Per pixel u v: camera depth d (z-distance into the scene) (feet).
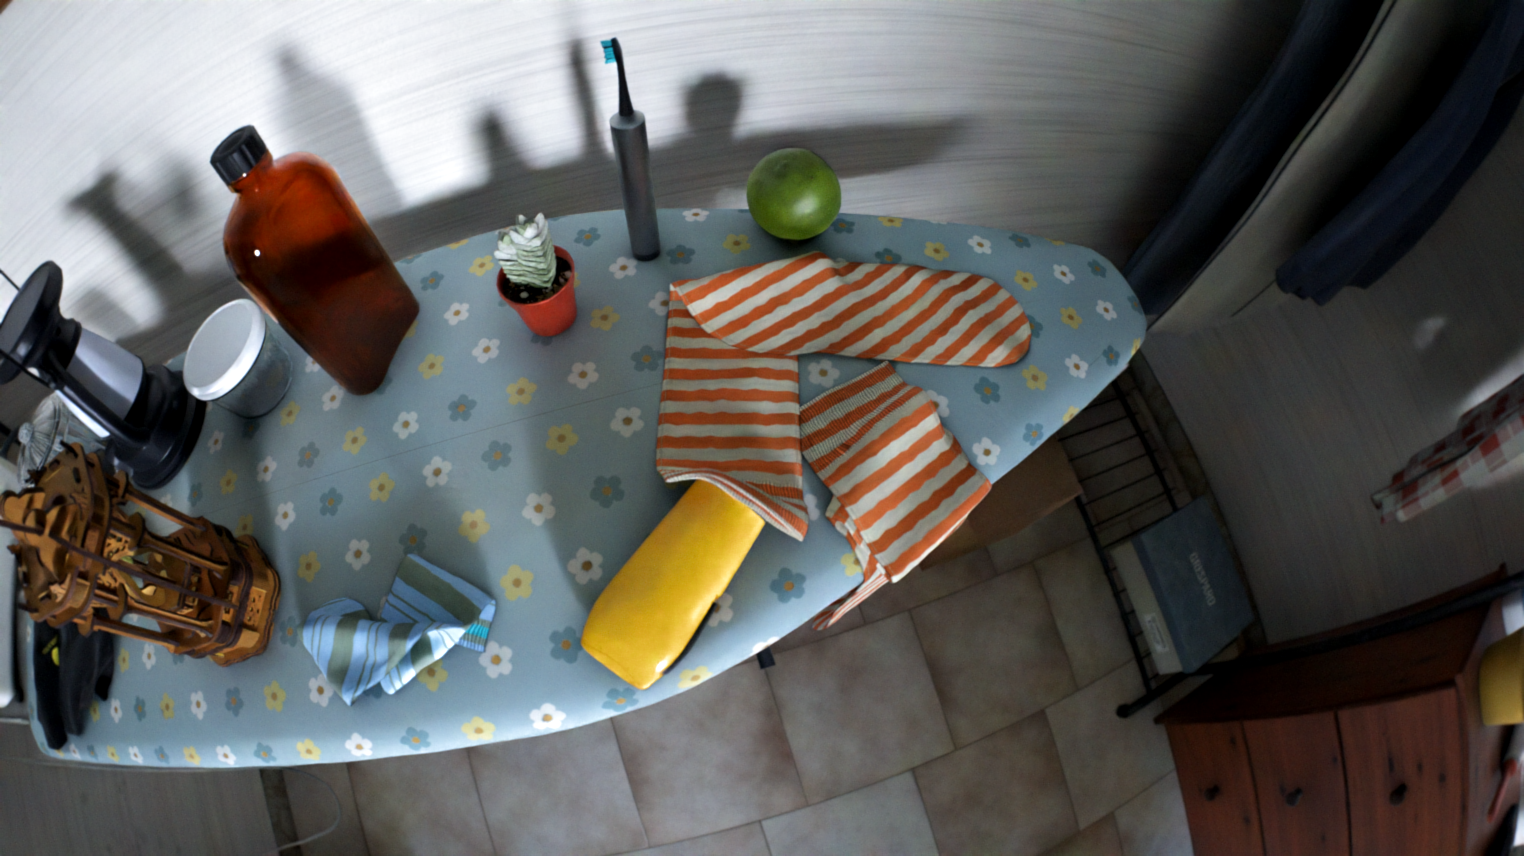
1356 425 2.415
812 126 1.824
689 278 1.387
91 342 0.829
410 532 1.115
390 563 1.086
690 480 1.177
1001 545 4.080
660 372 1.278
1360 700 1.604
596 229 1.459
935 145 2.026
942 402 1.260
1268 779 2.179
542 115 1.499
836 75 1.638
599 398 1.250
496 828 3.193
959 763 3.434
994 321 1.332
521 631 1.044
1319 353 2.643
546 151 1.624
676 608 0.963
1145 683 3.407
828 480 1.148
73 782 1.239
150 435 1.042
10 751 0.872
